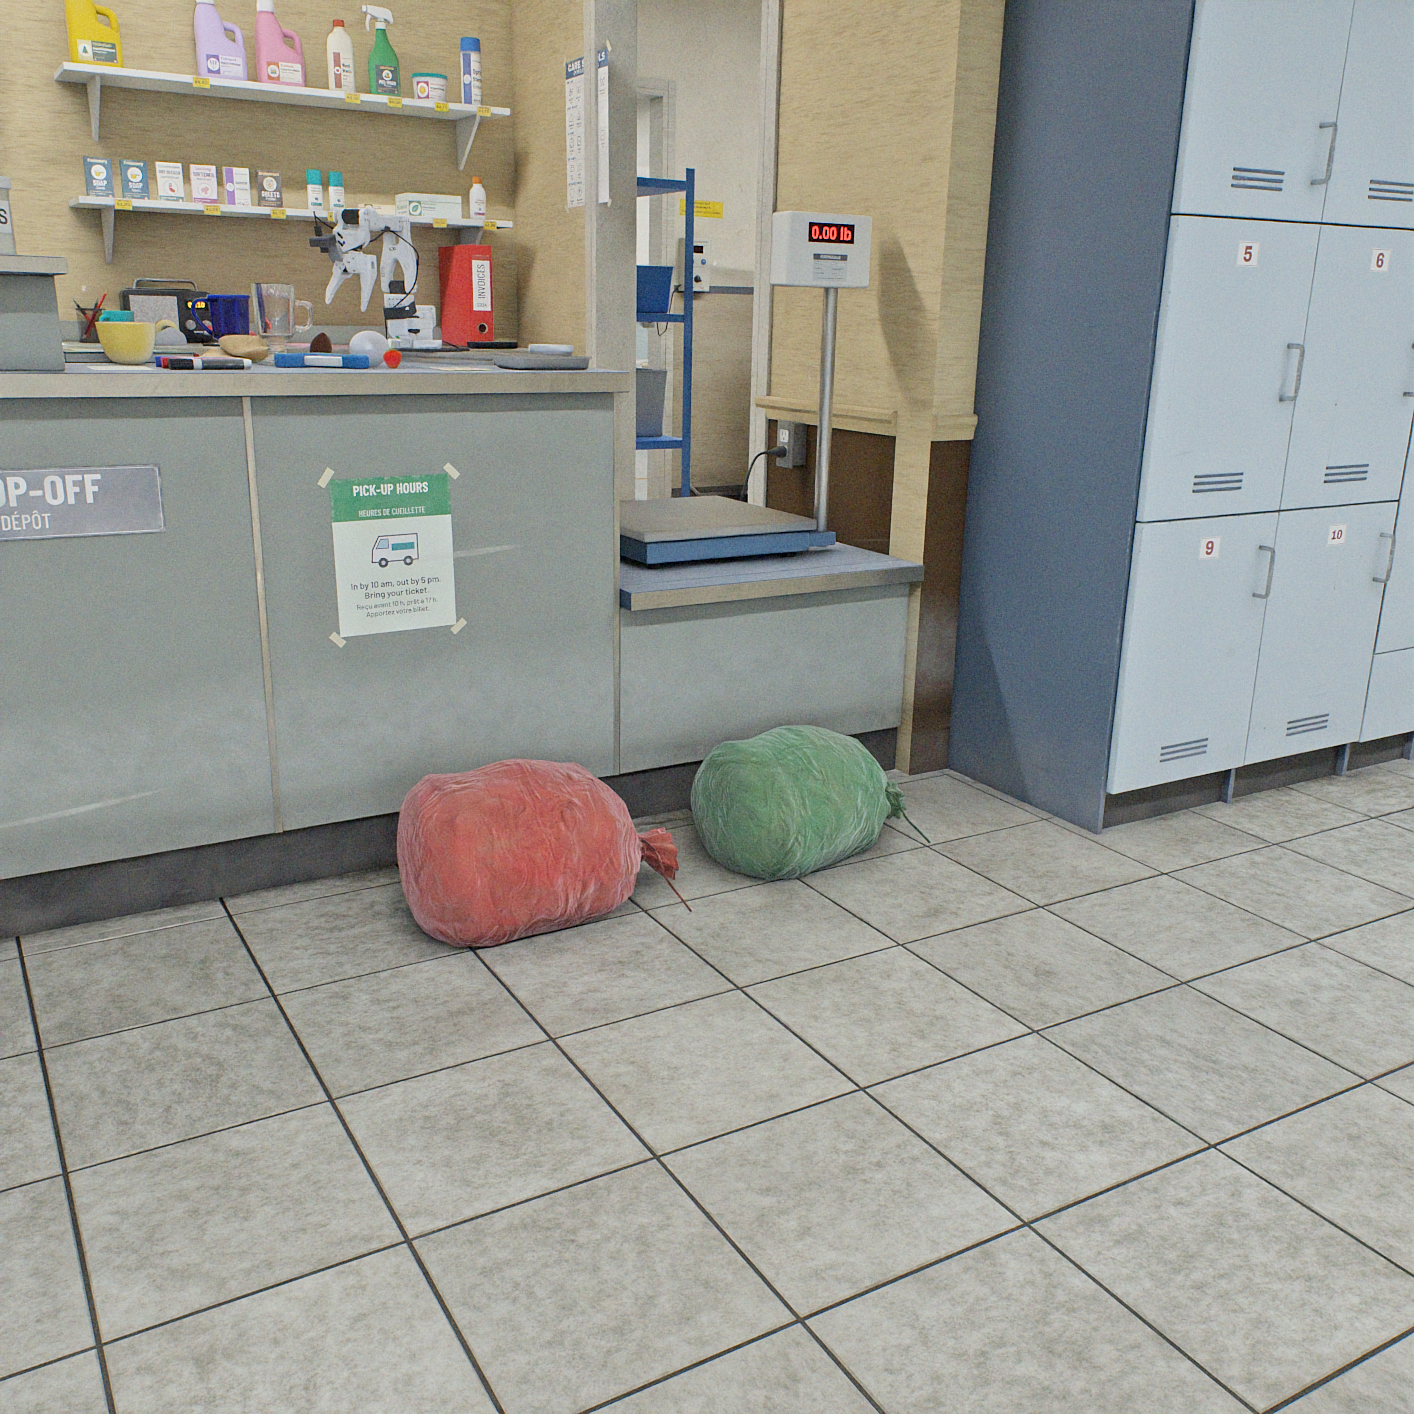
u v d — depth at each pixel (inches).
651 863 96.12
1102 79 99.66
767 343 133.24
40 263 76.58
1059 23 102.55
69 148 155.14
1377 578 117.70
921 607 118.63
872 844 103.70
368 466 92.00
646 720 108.58
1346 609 117.30
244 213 159.05
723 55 268.11
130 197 153.78
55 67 152.57
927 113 109.87
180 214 162.52
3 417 80.32
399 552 94.60
